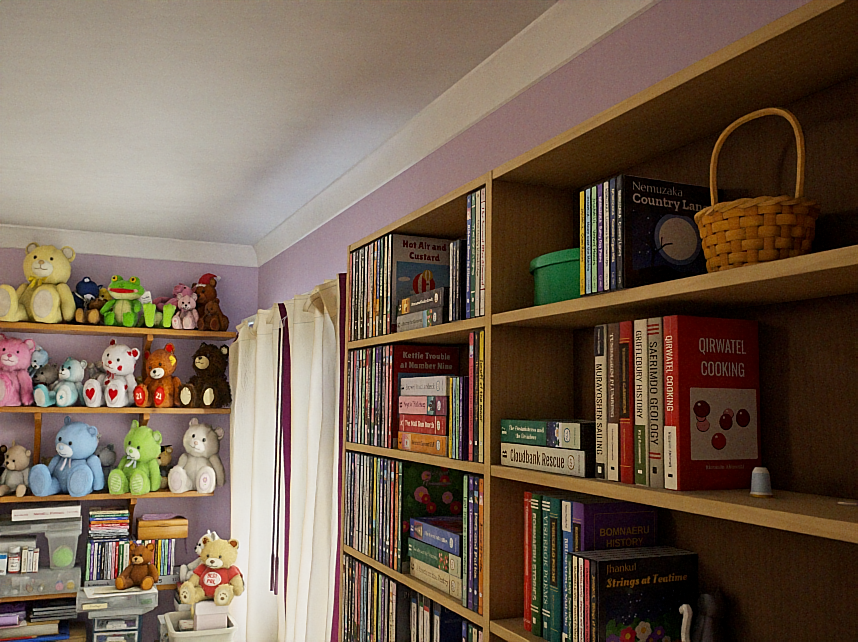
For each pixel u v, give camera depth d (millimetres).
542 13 1287
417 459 1377
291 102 1687
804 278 700
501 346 1165
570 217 1230
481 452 1167
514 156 1418
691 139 990
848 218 794
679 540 987
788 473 845
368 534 1577
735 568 904
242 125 1834
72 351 3004
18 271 2955
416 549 1382
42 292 2693
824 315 814
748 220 766
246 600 2689
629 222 891
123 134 1908
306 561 1980
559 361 1202
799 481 832
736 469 858
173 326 2916
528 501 1089
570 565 944
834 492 793
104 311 2881
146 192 2444
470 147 1579
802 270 672
